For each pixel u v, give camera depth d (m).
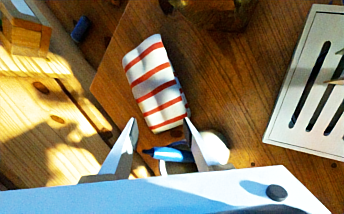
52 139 0.189
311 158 0.168
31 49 0.180
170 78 0.164
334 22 0.089
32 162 0.166
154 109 0.193
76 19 0.238
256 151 0.188
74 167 0.198
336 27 0.090
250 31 0.132
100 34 0.237
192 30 0.147
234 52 0.144
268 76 0.144
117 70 0.200
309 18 0.092
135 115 0.228
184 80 0.176
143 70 0.167
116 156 0.072
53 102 0.205
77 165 0.202
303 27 0.101
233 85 0.160
